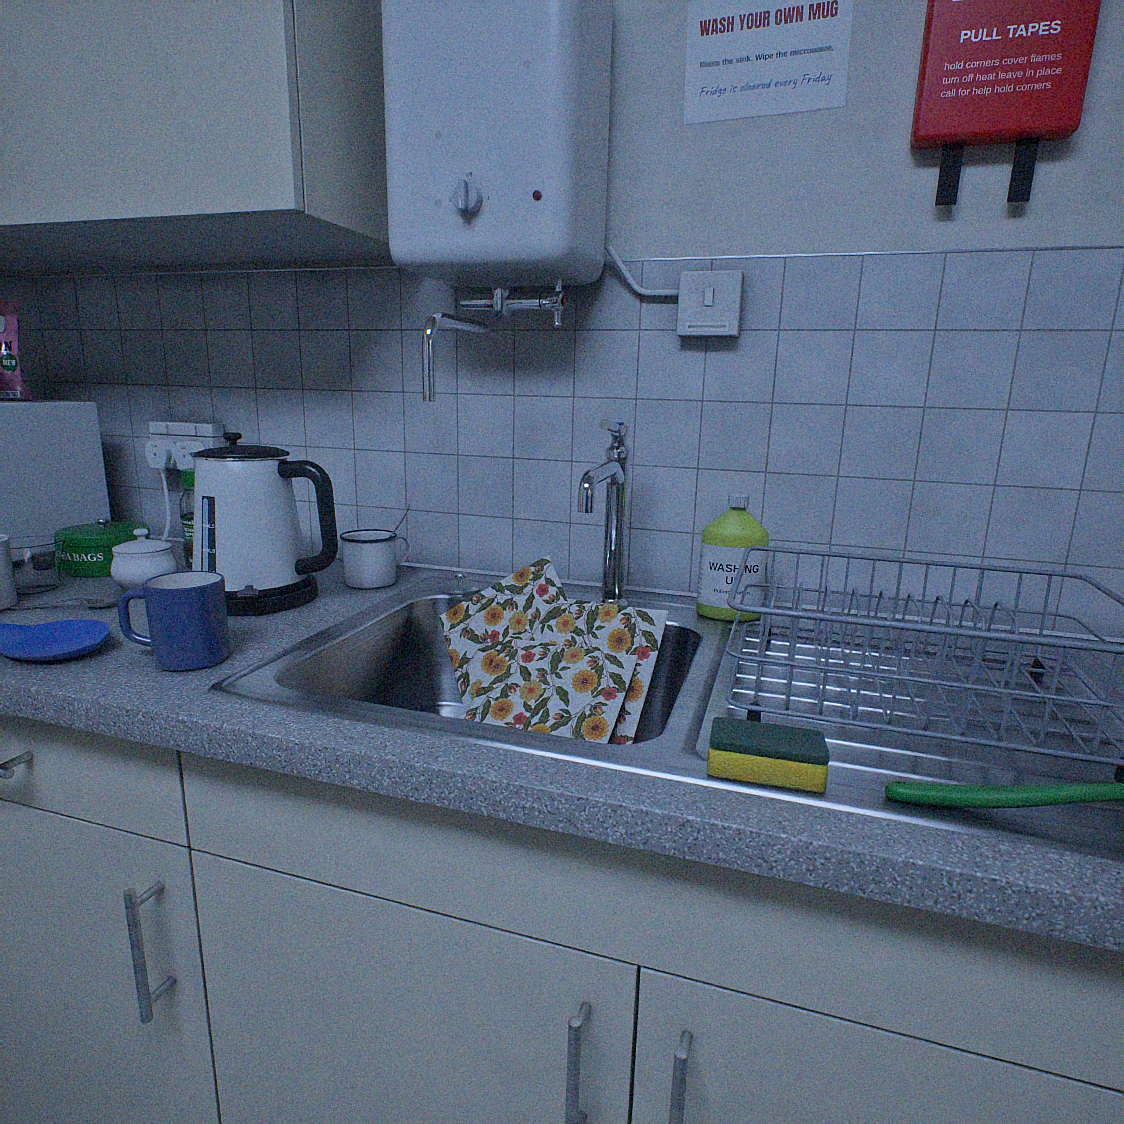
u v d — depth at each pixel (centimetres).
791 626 89.4
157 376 136.7
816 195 97.8
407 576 121.8
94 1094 95.0
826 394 101.9
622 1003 65.8
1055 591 98.6
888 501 102.5
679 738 67.1
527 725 91.5
